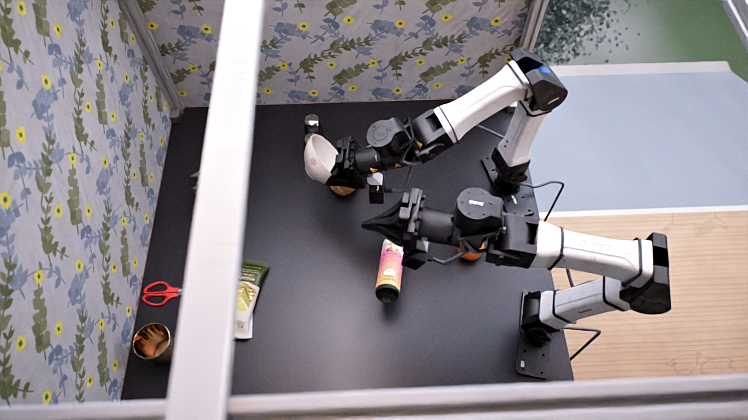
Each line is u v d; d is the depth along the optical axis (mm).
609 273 894
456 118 1074
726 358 1967
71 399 985
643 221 2245
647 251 875
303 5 1296
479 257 1345
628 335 2008
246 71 505
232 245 417
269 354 1225
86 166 1068
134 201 1283
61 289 966
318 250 1353
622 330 2017
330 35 1377
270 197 1429
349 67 1474
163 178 1457
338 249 1355
